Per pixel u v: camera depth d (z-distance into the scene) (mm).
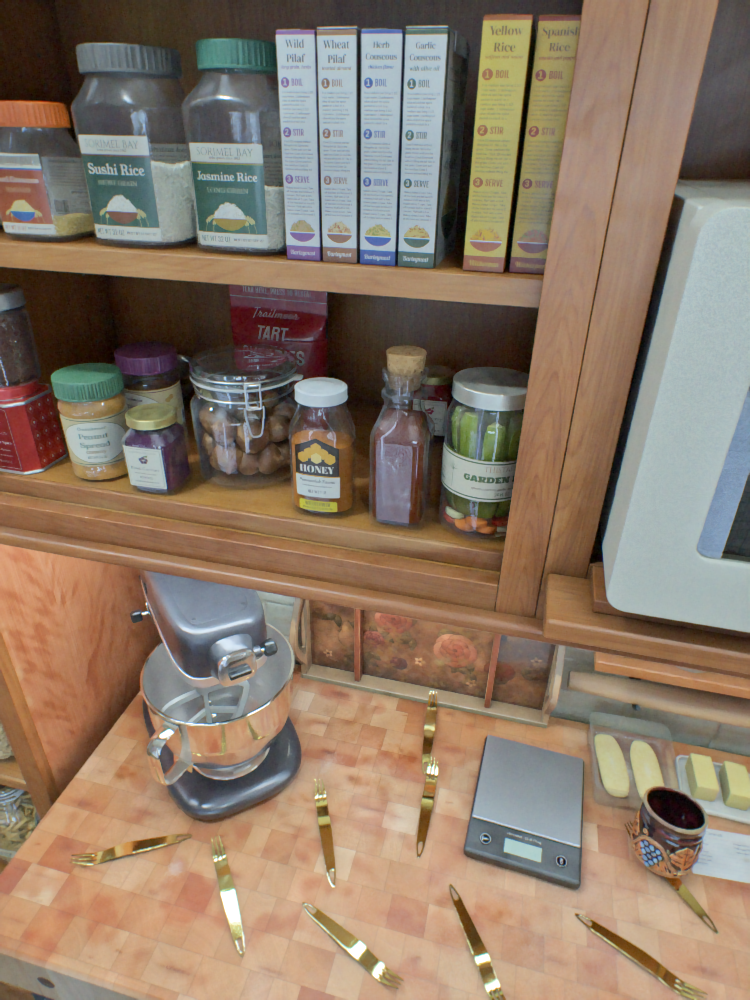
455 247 617
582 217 442
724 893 888
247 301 800
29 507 717
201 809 950
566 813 962
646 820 888
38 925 835
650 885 895
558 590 563
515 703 1157
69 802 987
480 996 776
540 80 443
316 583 658
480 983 788
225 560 681
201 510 684
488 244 497
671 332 395
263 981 785
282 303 789
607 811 992
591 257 453
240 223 537
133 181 542
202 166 522
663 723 1115
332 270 524
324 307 776
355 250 524
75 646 1036
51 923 837
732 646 505
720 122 687
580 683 1050
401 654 1168
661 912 864
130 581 1164
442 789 1019
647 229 436
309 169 502
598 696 1123
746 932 845
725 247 362
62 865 903
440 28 442
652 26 384
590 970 802
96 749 1072
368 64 458
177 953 810
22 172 562
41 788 1018
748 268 364
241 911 855
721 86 672
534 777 1015
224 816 959
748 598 465
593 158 424
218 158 516
